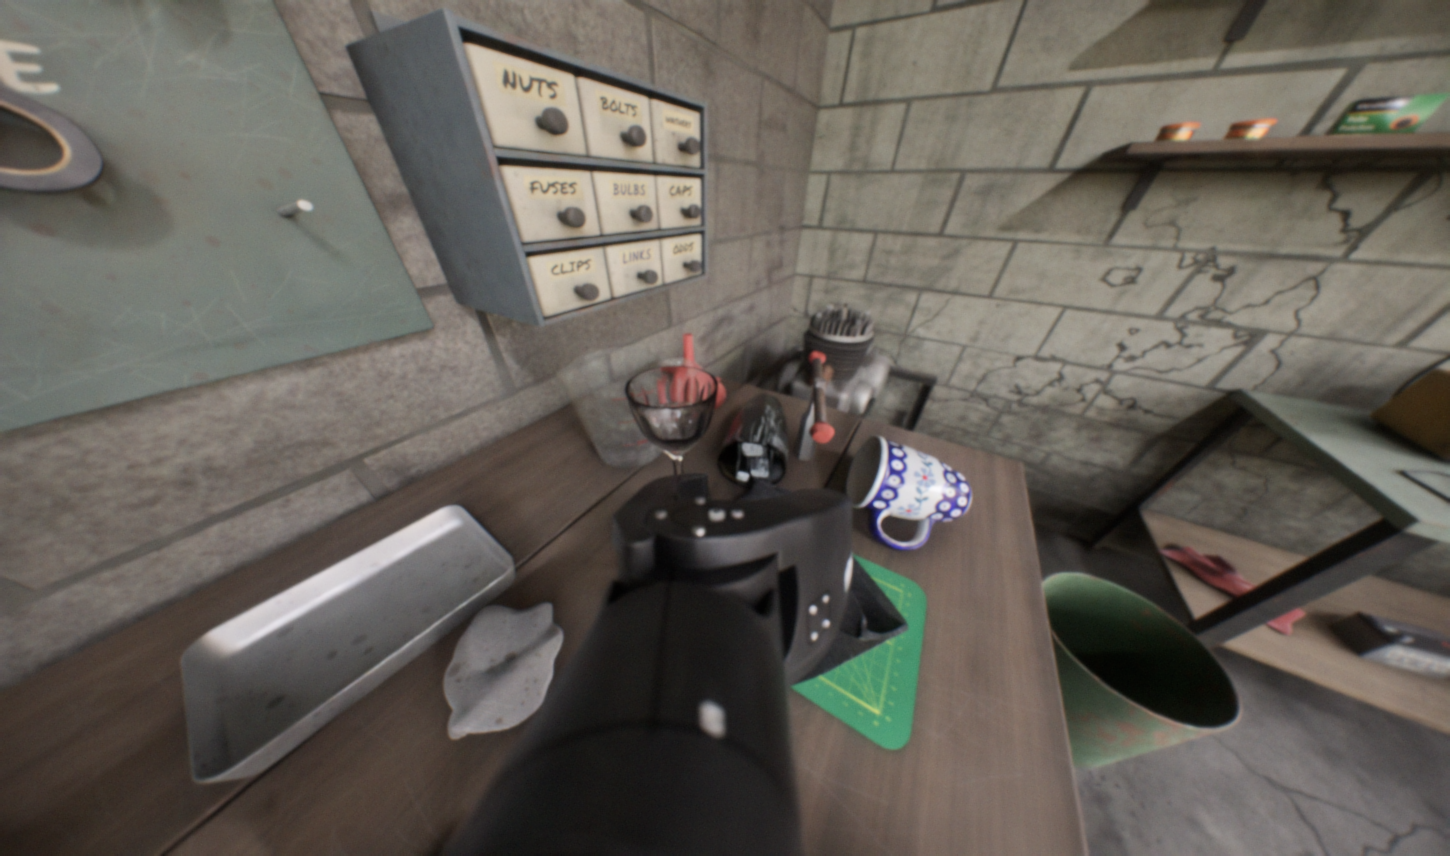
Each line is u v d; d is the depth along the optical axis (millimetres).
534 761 65
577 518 379
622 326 656
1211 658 667
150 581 294
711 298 880
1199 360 902
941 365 1219
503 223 296
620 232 396
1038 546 1244
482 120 255
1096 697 639
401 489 409
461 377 447
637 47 500
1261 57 663
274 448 329
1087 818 699
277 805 200
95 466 256
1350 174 676
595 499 401
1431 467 630
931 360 1227
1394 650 717
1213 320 855
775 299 1233
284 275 289
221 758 207
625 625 97
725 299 940
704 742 67
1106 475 1134
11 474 232
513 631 256
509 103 269
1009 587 319
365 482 400
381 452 403
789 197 1063
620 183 374
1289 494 941
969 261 1036
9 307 207
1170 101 735
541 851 50
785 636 152
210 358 272
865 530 371
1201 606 838
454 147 279
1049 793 209
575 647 271
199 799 201
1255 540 1026
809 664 155
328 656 261
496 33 246
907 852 189
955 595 312
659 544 134
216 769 201
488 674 232
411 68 260
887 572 327
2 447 227
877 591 307
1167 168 780
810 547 153
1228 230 779
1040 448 1192
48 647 264
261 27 245
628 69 500
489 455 464
